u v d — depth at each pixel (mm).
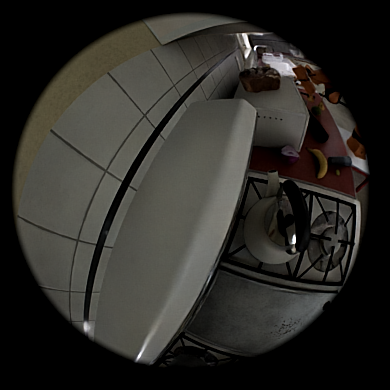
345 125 852
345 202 216
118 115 142
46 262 74
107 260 169
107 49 75
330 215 258
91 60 69
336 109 1000
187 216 149
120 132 154
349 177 237
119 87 124
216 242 143
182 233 142
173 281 122
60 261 95
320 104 372
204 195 151
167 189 178
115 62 101
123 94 135
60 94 63
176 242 140
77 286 112
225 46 340
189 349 228
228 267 351
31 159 59
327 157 320
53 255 87
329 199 264
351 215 183
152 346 86
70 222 114
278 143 409
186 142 205
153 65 149
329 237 216
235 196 160
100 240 156
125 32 71
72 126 94
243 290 286
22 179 51
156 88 177
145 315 109
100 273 156
